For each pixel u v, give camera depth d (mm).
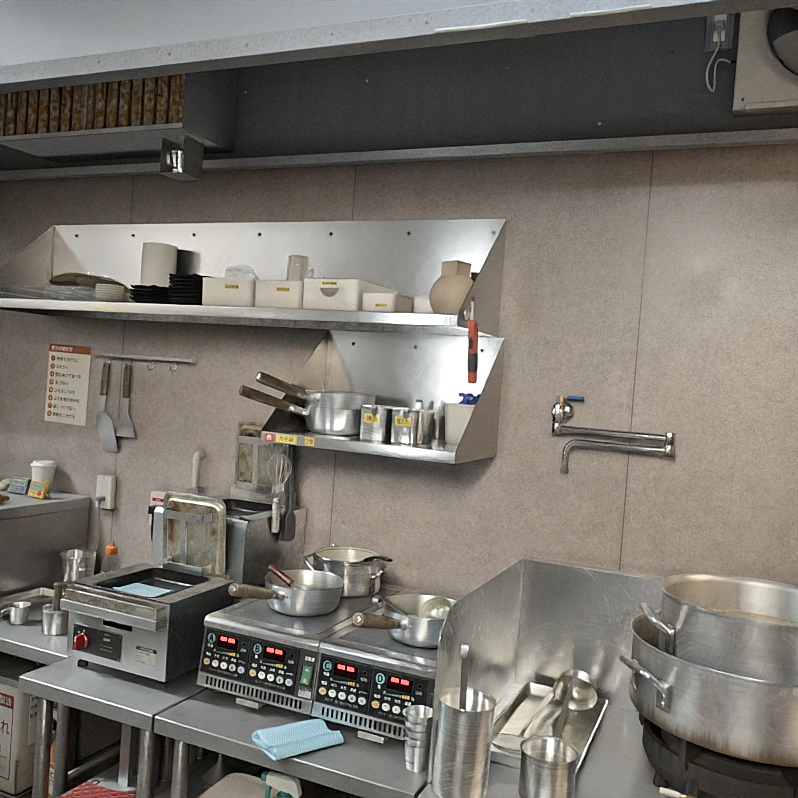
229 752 1797
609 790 1689
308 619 2058
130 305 2454
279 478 2418
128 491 2904
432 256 2425
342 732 1871
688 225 2131
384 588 2414
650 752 1725
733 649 1547
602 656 2156
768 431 2051
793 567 2027
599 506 2223
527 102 2307
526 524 2307
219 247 2743
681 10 1377
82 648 2116
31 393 3101
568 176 2261
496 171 2347
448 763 1595
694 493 2123
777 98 1989
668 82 2150
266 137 2667
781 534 2038
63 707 2267
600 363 2223
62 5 1936
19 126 2768
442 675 1689
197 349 2782
